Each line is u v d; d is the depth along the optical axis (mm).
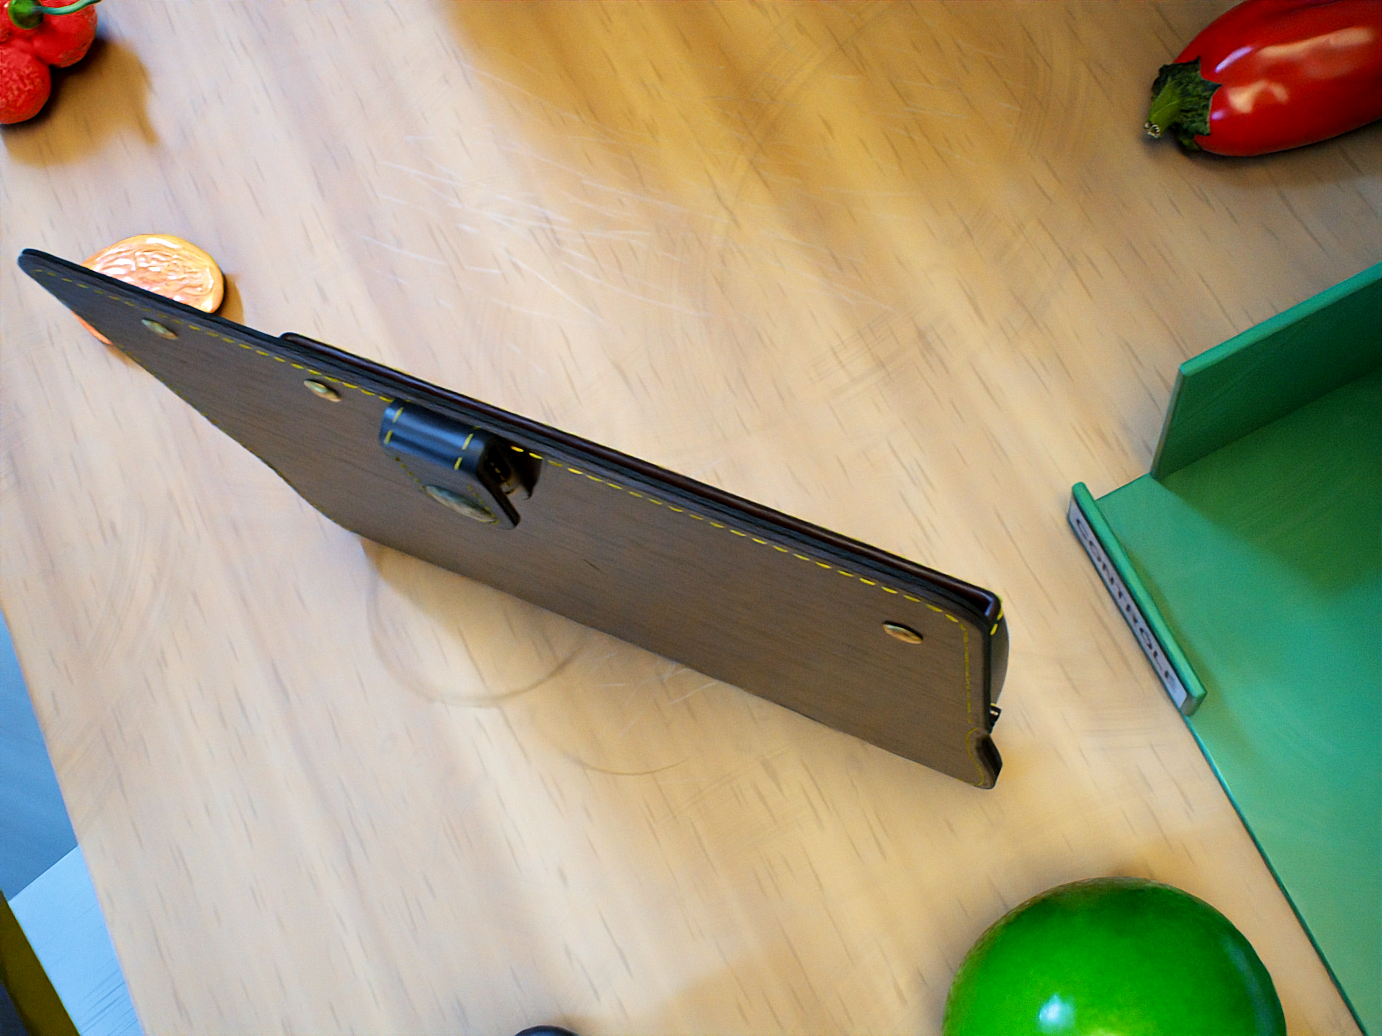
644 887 341
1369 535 333
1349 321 304
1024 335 364
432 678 365
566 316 386
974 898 329
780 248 382
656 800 347
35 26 409
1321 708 324
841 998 327
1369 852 314
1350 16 343
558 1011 337
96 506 394
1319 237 358
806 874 336
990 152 379
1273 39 347
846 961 329
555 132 403
